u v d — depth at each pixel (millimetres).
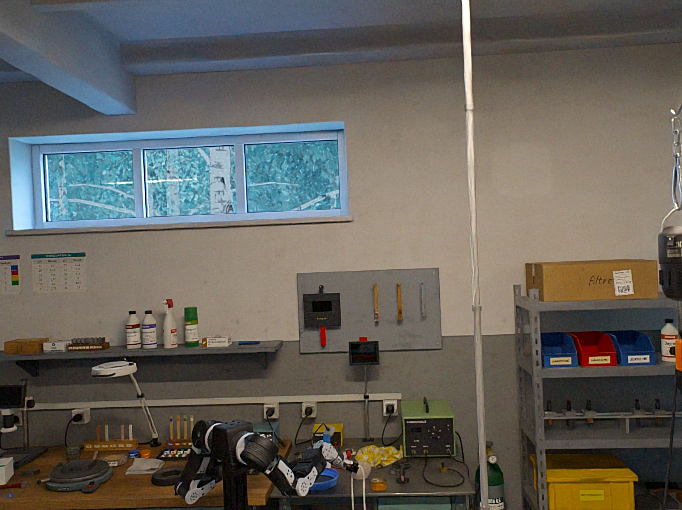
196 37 3001
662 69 3069
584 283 2740
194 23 2840
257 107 3198
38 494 2605
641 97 3077
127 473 2788
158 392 3253
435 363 3159
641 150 3080
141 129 3239
